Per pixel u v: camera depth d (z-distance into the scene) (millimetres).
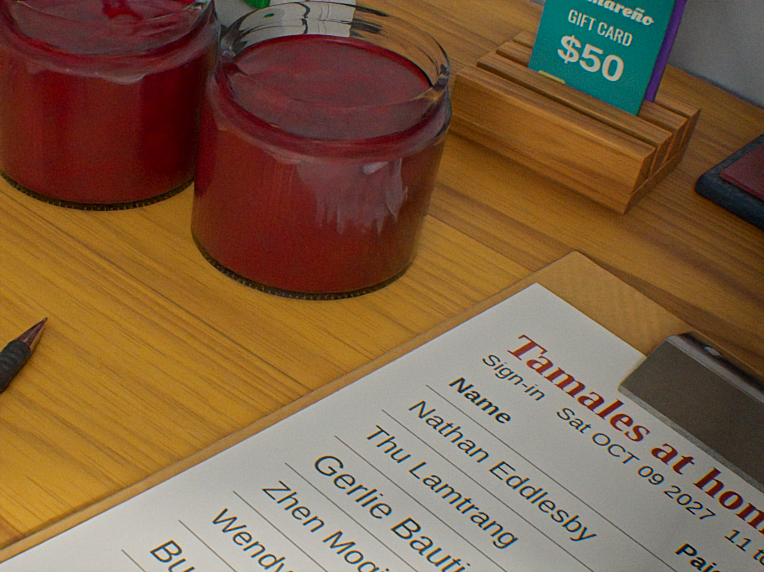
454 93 578
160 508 409
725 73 656
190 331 481
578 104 558
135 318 484
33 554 391
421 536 405
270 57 493
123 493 414
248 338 480
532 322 487
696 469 432
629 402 456
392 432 440
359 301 499
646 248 535
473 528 408
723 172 559
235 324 485
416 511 413
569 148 552
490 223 542
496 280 513
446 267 518
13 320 479
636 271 523
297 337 482
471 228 538
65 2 517
